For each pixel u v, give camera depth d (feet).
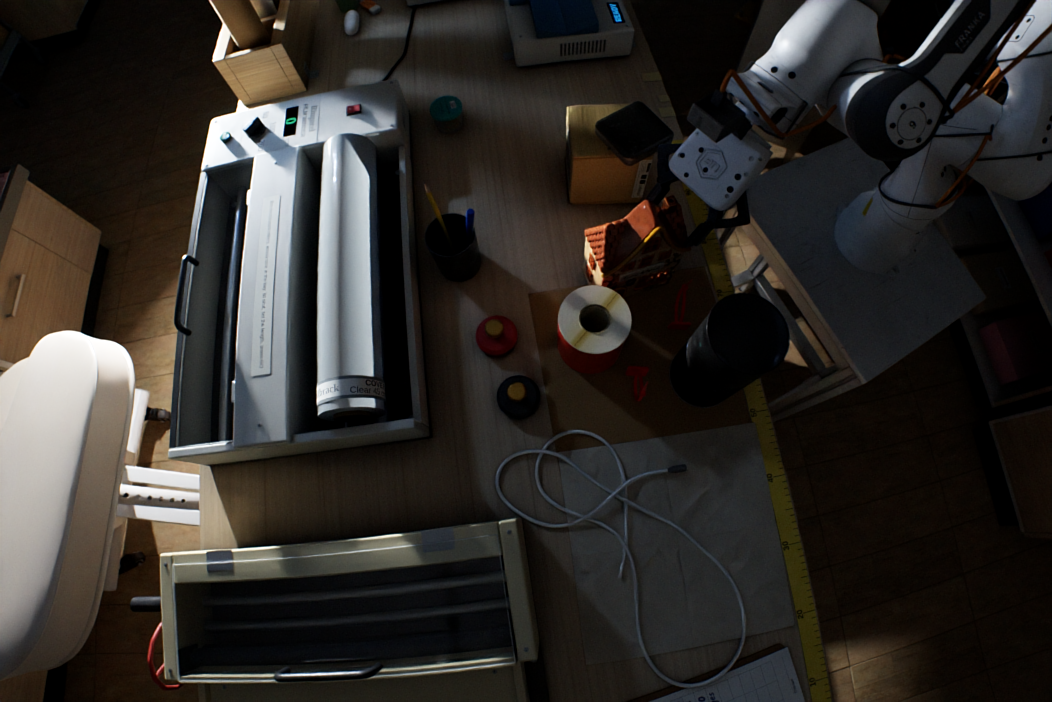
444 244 2.630
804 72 1.650
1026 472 4.362
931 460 5.074
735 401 2.404
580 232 2.733
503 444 2.358
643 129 2.364
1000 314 5.245
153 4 8.237
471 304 2.601
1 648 1.921
